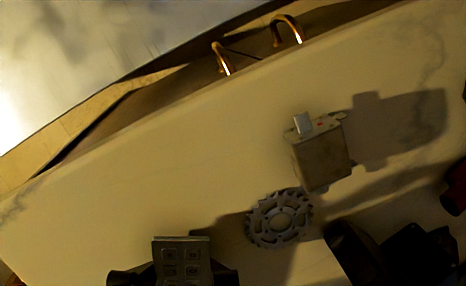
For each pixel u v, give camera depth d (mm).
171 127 233
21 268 266
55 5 274
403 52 234
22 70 292
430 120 262
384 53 232
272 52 385
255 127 242
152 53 308
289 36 464
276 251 292
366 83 240
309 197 273
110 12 286
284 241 285
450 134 272
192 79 492
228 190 259
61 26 283
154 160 241
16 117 309
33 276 271
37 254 261
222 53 322
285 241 285
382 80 241
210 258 269
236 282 200
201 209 263
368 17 236
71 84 307
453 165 288
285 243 284
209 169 250
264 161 253
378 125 256
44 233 253
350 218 290
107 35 294
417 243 280
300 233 282
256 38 677
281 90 233
